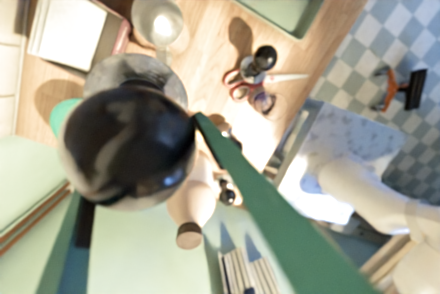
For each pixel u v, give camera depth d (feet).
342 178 1.827
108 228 2.365
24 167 1.597
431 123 5.467
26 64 1.156
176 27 1.185
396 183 6.300
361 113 4.994
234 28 1.236
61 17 0.950
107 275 1.913
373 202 1.504
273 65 1.087
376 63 4.487
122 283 1.911
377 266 3.287
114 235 2.320
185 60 1.272
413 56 4.547
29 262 1.723
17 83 1.176
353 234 5.534
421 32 4.335
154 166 0.170
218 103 1.424
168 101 0.208
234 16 1.208
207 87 1.365
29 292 1.554
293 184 2.084
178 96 0.405
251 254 3.110
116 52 1.094
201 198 1.003
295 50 1.346
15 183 1.571
